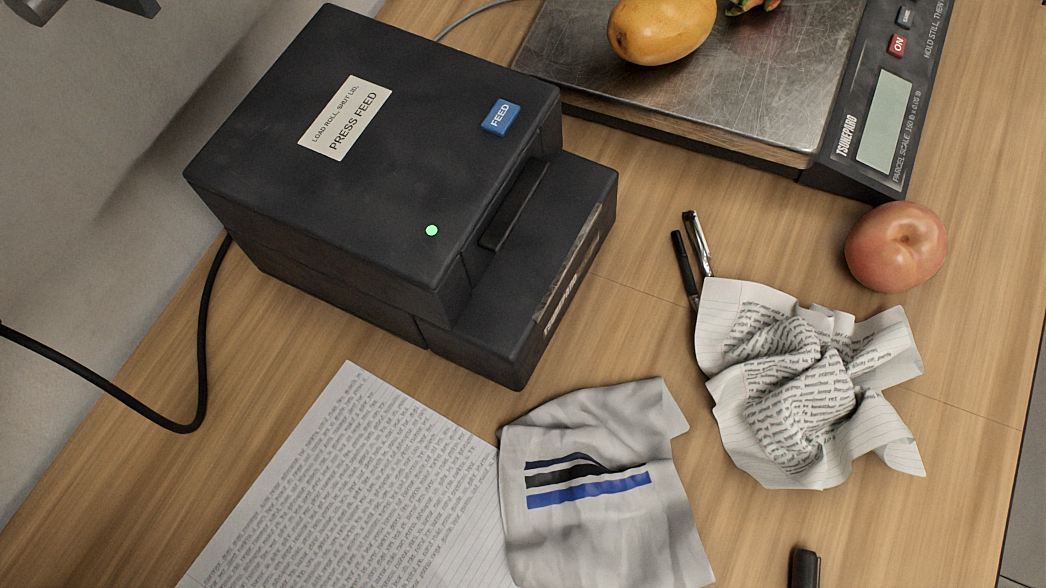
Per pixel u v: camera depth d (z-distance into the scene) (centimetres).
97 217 62.8
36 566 62.0
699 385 65.7
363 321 70.1
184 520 62.9
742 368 61.1
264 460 64.8
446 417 65.6
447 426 65.2
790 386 58.5
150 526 62.9
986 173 73.6
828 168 69.9
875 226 64.0
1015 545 144.1
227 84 71.2
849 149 70.9
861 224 65.4
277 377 68.1
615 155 76.9
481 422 65.3
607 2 77.6
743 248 71.4
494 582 59.4
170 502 63.7
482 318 59.9
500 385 66.7
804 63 72.7
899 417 57.5
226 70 70.5
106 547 62.3
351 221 55.1
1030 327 66.5
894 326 60.7
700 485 62.0
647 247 72.0
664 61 71.1
